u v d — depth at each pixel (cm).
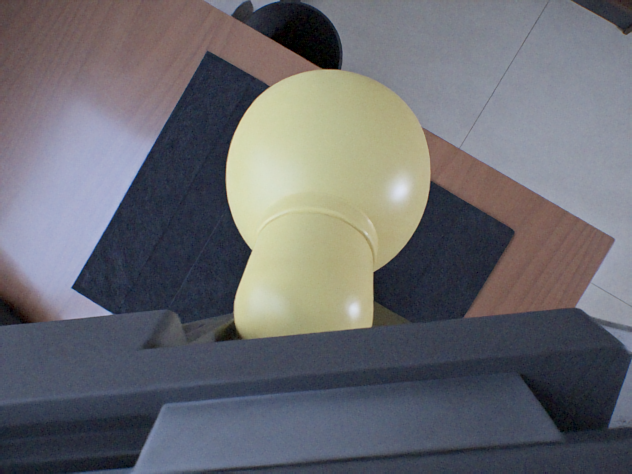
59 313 34.9
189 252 34.0
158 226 34.2
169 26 34.9
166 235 34.1
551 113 107.7
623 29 107.2
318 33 88.5
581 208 106.9
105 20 35.1
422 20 109.7
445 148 33.6
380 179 9.3
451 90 109.0
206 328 7.2
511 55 108.5
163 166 34.2
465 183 33.5
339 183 9.0
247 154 10.0
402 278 33.2
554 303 33.0
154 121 34.8
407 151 9.9
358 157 9.1
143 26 35.0
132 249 34.3
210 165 34.1
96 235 34.9
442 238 33.1
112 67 35.0
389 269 33.2
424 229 33.1
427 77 109.4
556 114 107.6
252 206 9.9
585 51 107.6
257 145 9.7
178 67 34.8
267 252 7.8
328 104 9.4
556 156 107.5
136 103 34.9
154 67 34.9
